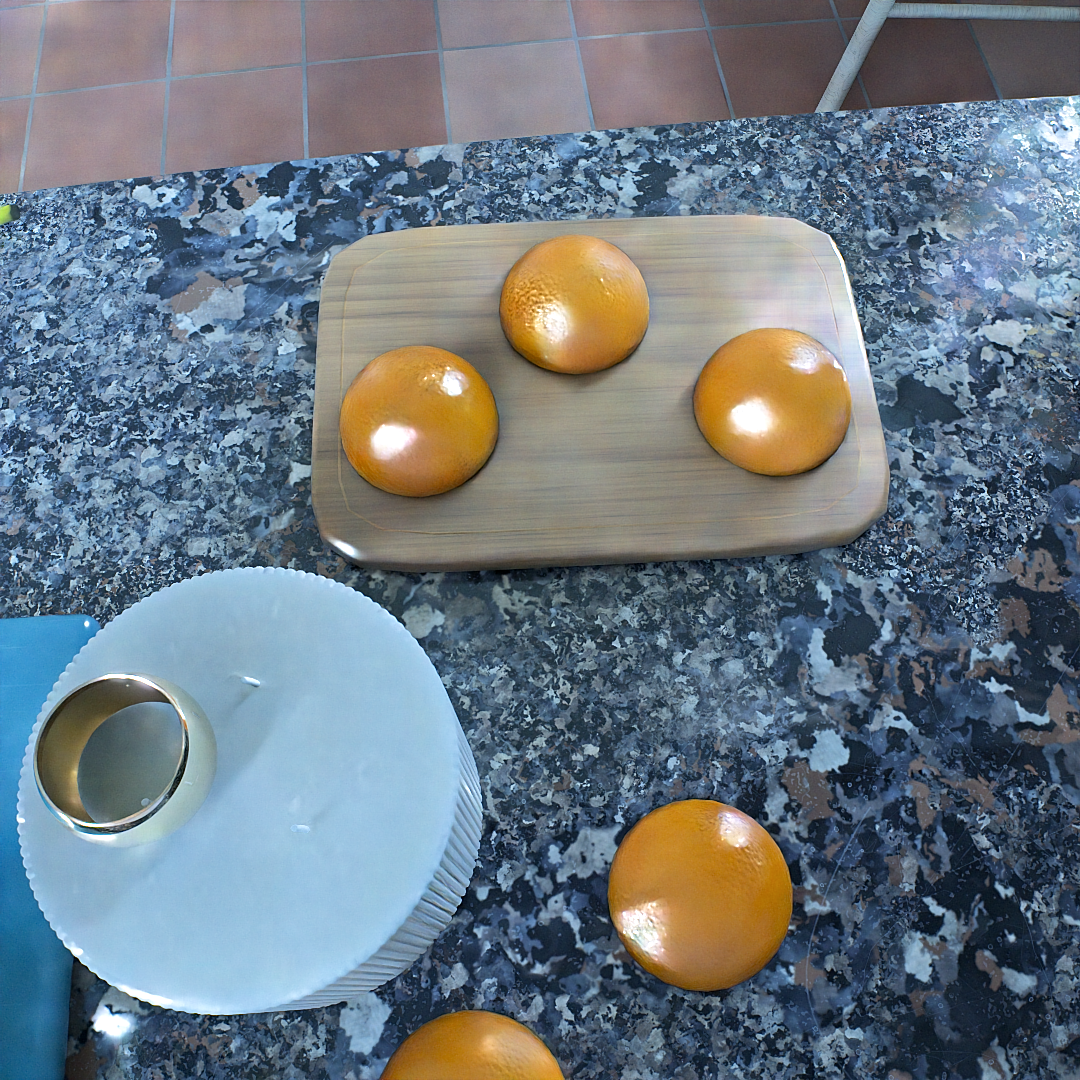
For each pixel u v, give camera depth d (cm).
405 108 177.4
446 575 46.3
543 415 47.8
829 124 57.2
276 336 51.4
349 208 54.7
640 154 56.2
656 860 39.9
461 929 40.4
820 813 42.1
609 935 40.3
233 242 53.8
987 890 40.9
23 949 37.8
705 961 38.6
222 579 35.5
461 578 46.3
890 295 52.5
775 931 39.3
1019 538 47.1
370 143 174.2
